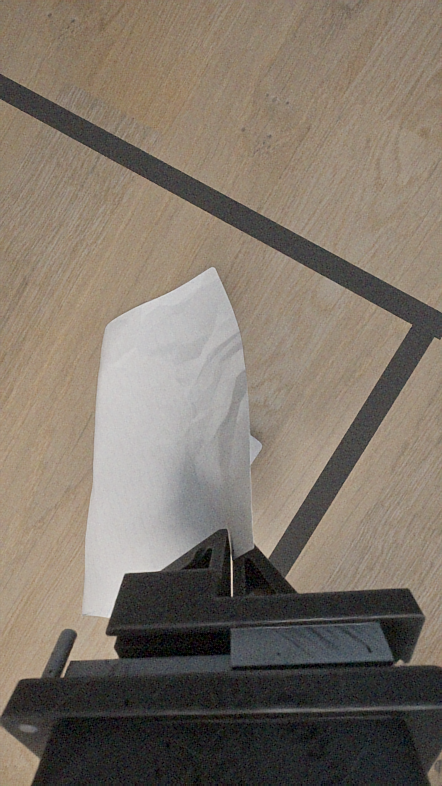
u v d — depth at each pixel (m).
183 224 0.264
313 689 0.064
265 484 0.256
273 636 0.076
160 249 0.265
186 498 0.181
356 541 0.251
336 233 0.256
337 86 0.258
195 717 0.063
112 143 0.269
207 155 0.264
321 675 0.066
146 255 0.266
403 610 0.075
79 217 0.270
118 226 0.268
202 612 0.080
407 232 0.252
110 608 0.255
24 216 0.274
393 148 0.254
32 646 0.267
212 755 0.059
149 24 0.269
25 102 0.275
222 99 0.264
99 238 0.269
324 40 0.259
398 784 0.053
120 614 0.082
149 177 0.266
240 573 0.115
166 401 0.210
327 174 0.257
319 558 0.252
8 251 0.274
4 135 0.276
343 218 0.255
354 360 0.253
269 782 0.055
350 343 0.253
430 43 0.253
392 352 0.251
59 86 0.273
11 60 0.277
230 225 0.261
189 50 0.266
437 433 0.248
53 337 0.270
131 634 0.080
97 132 0.270
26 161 0.274
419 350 0.250
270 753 0.059
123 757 0.060
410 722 0.063
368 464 0.251
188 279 0.263
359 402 0.252
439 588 0.246
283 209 0.259
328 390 0.254
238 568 0.117
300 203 0.258
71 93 0.273
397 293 0.251
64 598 0.265
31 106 0.274
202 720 0.064
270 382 0.257
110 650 0.262
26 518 0.269
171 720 0.064
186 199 0.264
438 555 0.246
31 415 0.270
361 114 0.256
